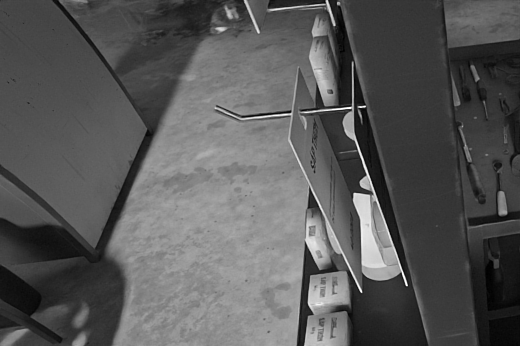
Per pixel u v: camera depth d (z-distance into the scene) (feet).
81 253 7.573
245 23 12.981
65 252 7.521
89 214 7.725
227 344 6.740
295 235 7.998
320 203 1.303
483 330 5.108
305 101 1.351
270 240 7.945
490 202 4.309
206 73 11.393
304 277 3.430
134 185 8.941
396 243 1.529
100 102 8.436
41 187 6.922
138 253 7.865
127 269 7.658
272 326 6.901
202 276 7.516
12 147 6.678
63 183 7.303
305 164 1.230
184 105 10.566
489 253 4.680
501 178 4.505
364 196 3.094
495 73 5.536
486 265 5.217
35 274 7.653
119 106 8.941
